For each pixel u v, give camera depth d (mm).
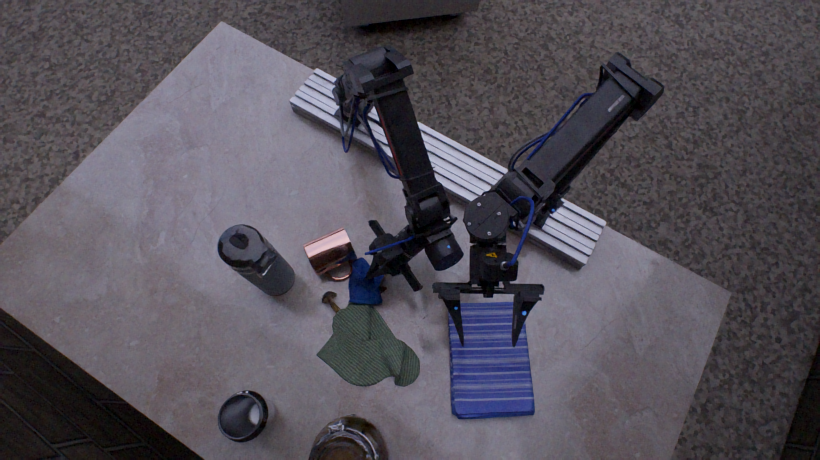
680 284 1035
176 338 975
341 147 1143
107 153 1126
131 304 998
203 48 1242
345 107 1071
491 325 985
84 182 1098
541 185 693
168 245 1046
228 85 1202
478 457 905
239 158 1127
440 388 949
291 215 1077
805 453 1575
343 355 963
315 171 1118
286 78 1213
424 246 855
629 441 920
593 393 950
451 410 934
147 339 973
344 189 1103
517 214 700
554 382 957
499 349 967
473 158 1098
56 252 1036
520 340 974
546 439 918
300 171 1118
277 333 982
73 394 1268
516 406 922
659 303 1019
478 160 1093
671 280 1038
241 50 1242
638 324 1002
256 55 1237
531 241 1056
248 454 900
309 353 968
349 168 1123
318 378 951
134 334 976
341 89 990
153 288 1011
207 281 1019
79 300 999
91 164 1115
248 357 964
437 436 917
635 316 1008
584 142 672
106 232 1055
